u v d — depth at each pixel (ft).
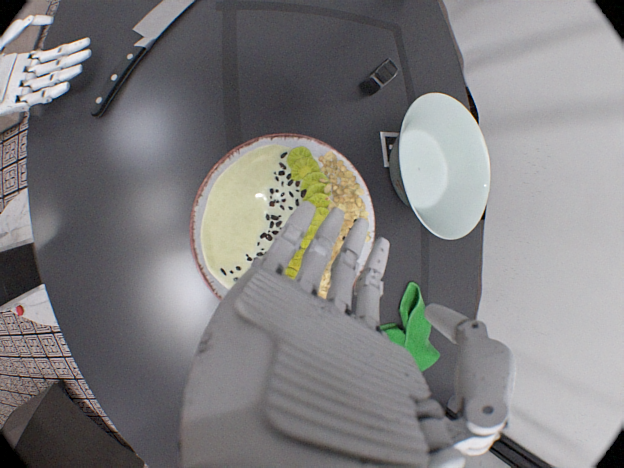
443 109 0.971
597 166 0.664
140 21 0.634
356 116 1.058
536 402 0.995
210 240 0.826
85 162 0.691
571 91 0.681
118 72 0.638
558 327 0.958
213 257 0.836
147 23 0.649
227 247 0.851
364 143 1.088
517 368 1.256
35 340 2.329
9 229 1.347
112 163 0.738
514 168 1.215
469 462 1.189
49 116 0.577
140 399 0.856
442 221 1.081
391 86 1.104
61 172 0.650
